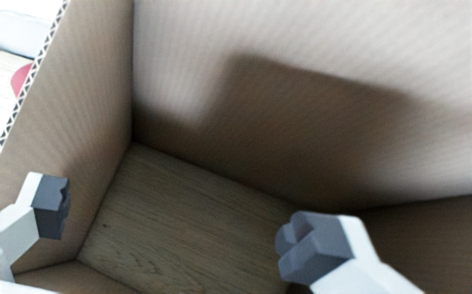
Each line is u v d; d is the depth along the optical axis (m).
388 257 0.336
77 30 0.173
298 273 0.094
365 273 0.080
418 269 0.300
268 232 0.502
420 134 0.246
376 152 0.287
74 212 0.381
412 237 0.322
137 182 0.553
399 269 0.318
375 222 0.378
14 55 0.627
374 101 0.232
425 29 0.174
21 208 0.097
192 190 0.532
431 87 0.204
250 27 0.216
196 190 0.531
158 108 0.393
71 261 0.511
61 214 0.104
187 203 0.532
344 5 0.178
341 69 0.217
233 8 0.208
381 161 0.297
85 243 0.564
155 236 0.539
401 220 0.345
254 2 0.198
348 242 0.086
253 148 0.381
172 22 0.243
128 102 0.386
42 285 0.275
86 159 0.319
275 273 0.495
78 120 0.240
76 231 0.449
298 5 0.188
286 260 0.097
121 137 0.448
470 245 0.270
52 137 0.208
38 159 0.202
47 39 0.154
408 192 0.328
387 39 0.186
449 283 0.271
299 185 0.422
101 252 0.557
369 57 0.201
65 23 0.158
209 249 0.519
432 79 0.199
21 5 0.476
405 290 0.076
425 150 0.261
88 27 0.184
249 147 0.383
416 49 0.185
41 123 0.183
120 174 0.561
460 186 0.287
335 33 0.195
